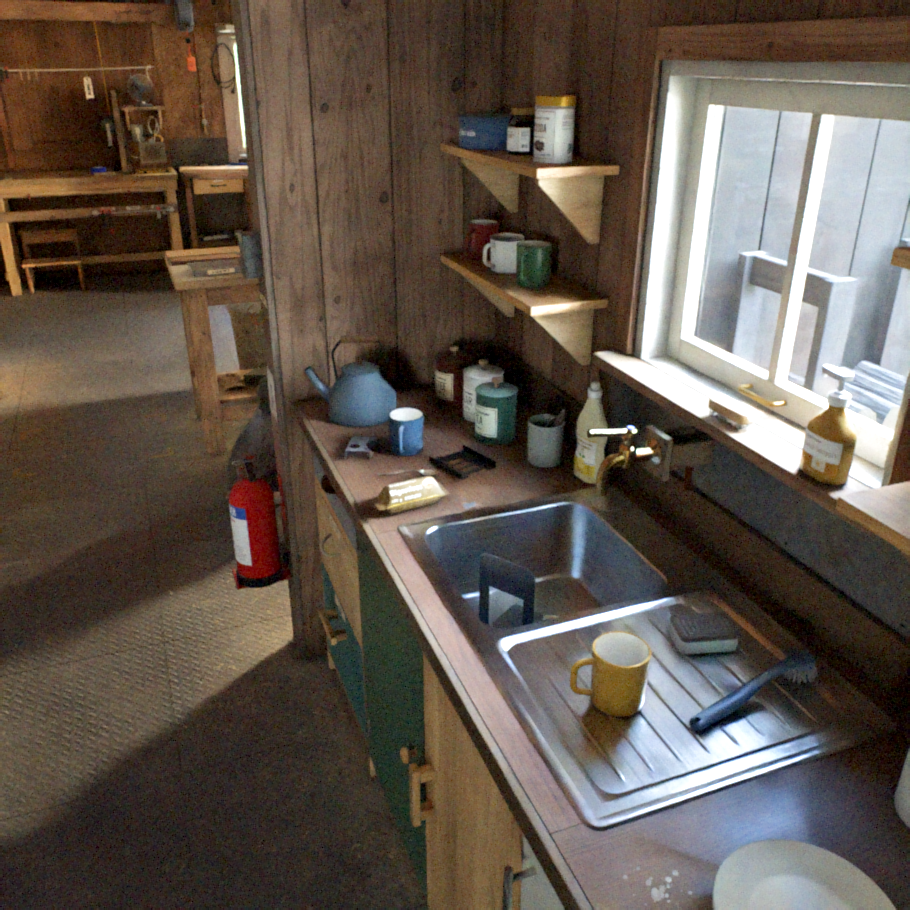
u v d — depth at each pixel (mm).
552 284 1973
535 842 1035
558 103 1709
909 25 1059
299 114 2054
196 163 7252
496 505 1766
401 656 1714
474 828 1410
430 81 2134
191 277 3717
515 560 1787
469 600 1756
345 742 2385
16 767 2297
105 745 2371
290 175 2103
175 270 3835
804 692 1262
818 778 1107
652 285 1716
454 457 1981
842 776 1110
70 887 1967
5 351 5490
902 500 1020
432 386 2407
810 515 1374
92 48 6650
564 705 1235
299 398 2348
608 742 1169
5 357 5382
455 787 1482
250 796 2211
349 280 2265
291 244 2171
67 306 6470
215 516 3546
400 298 2338
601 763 1134
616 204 1774
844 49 1156
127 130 6965
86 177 6558
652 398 1622
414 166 2206
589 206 1813
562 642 1367
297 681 2616
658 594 1479
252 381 4215
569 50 1856
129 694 2560
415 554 1592
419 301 2362
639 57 1594
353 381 2125
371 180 2180
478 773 1342
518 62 2088
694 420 1507
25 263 6717
